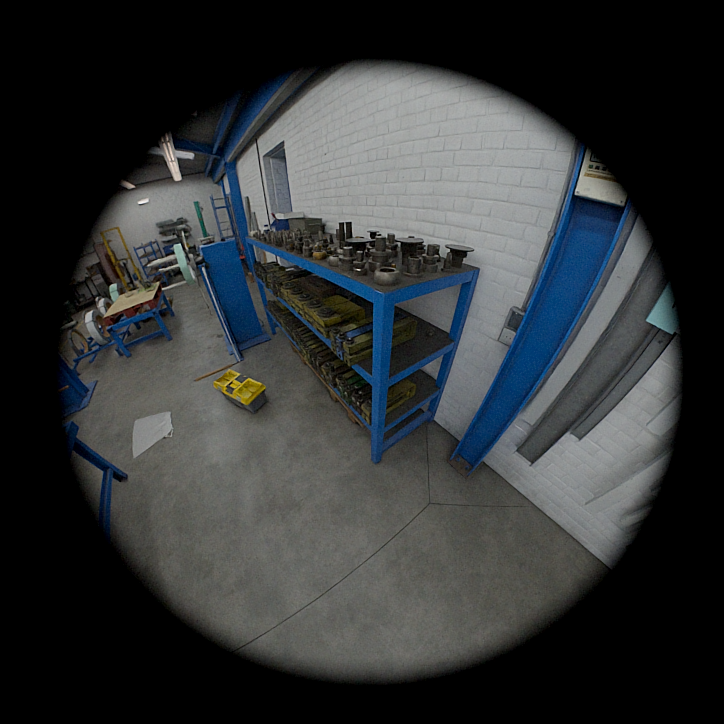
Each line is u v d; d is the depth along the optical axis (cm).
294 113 158.4
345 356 111.7
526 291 92.6
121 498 124.4
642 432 68.2
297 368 248.6
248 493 142.1
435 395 163.0
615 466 81.8
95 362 259.3
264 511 133.7
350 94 107.4
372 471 158.6
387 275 76.7
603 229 52.3
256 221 390.1
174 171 386.6
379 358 94.1
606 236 52.5
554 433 102.9
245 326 280.7
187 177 513.2
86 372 240.1
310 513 134.7
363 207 152.9
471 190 90.4
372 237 141.9
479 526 126.6
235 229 597.8
